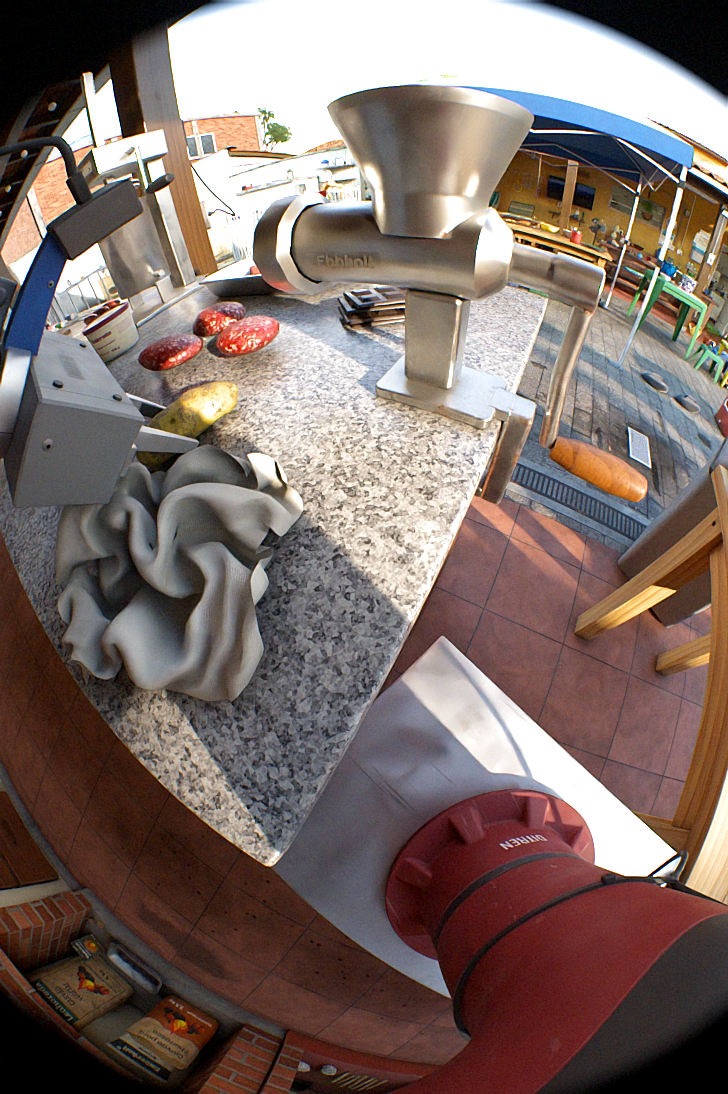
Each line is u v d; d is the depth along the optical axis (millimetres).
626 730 843
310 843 226
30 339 74
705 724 304
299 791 129
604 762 805
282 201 134
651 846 180
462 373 249
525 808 221
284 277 175
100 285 4220
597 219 3149
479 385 241
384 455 219
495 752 260
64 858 565
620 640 996
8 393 73
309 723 144
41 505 106
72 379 102
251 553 184
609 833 202
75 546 148
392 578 178
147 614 153
